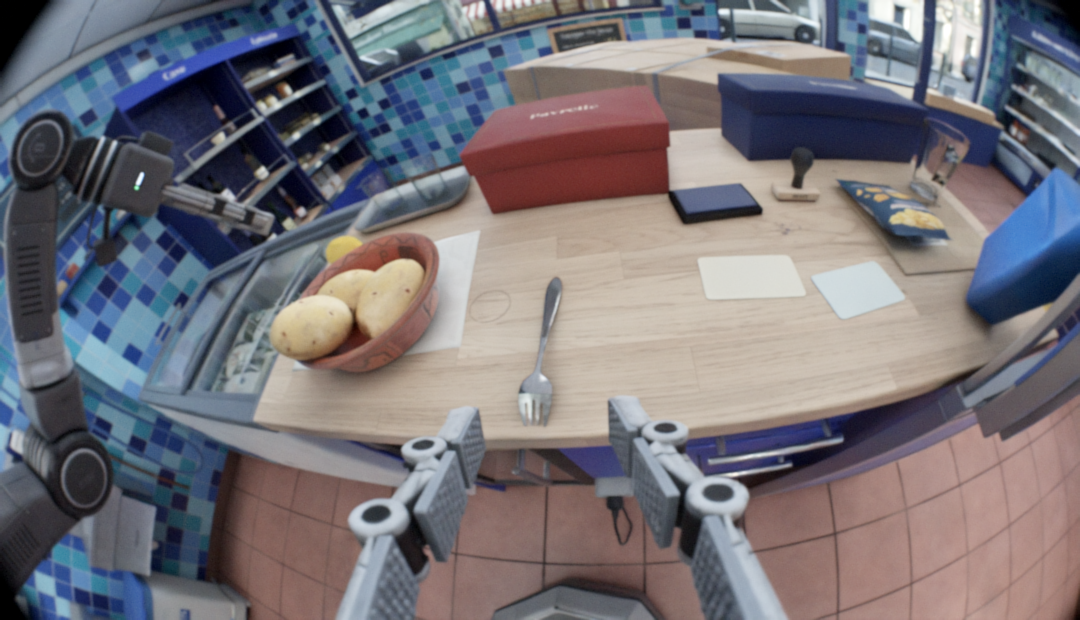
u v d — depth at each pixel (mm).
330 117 2042
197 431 853
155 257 992
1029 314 150
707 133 498
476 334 335
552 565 862
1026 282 102
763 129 370
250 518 1122
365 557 56
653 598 730
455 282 391
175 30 580
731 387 241
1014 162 984
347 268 400
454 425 127
